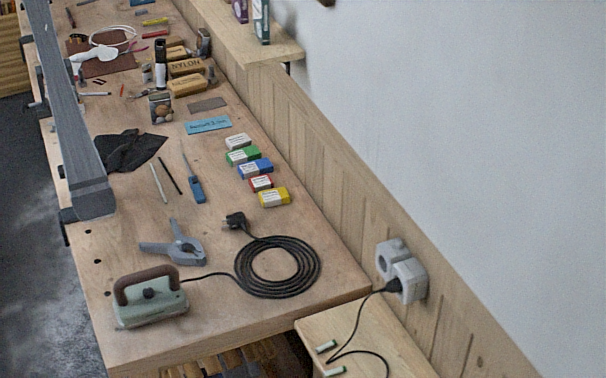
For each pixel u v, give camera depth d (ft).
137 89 7.964
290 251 5.907
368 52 4.743
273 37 5.938
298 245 5.983
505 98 3.479
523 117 3.382
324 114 5.735
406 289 4.737
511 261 3.784
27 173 11.619
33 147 12.203
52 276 9.771
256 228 6.167
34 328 9.015
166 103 7.297
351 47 4.962
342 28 5.015
